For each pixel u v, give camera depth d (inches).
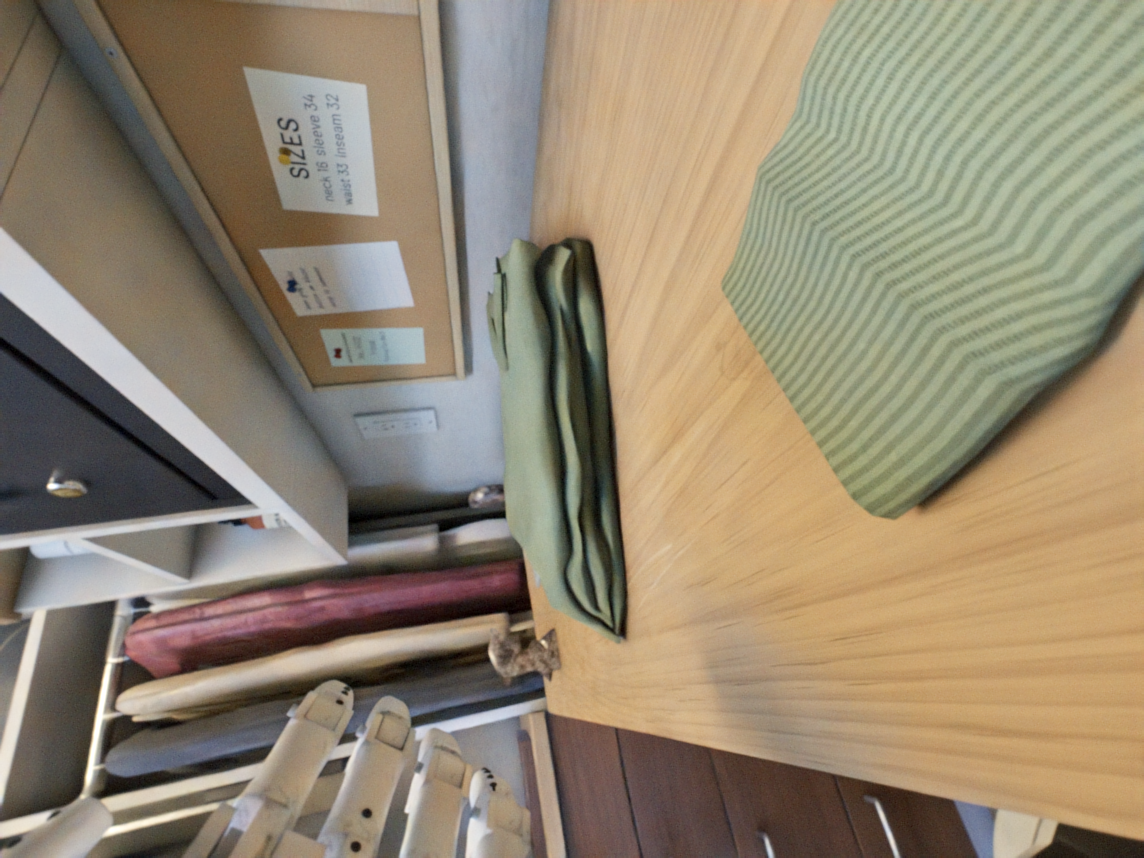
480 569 36.88
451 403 30.21
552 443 11.47
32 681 35.11
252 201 16.32
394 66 13.75
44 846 4.17
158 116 13.57
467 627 35.04
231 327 19.91
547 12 13.65
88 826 4.41
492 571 36.86
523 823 5.73
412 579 35.02
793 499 5.69
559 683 25.83
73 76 12.44
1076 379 2.98
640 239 9.11
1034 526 3.29
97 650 41.35
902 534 4.30
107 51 12.10
